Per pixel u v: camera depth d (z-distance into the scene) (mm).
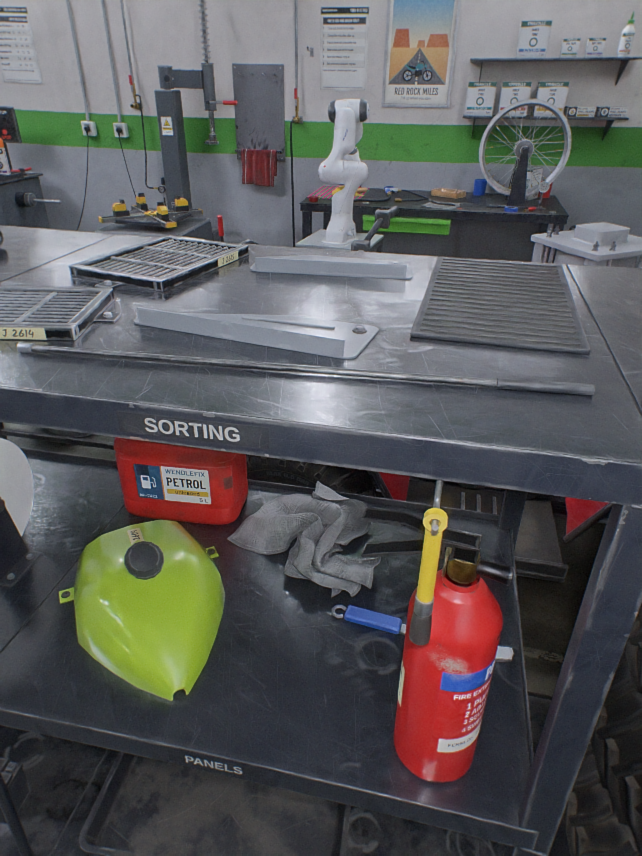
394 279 919
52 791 1305
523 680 933
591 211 3839
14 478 1137
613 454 491
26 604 1063
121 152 4300
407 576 1132
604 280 923
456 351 675
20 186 4218
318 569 1088
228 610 1054
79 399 567
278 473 1719
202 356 653
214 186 4272
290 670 949
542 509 1946
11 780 1233
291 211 4239
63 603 1066
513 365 643
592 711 626
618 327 746
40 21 4005
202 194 4318
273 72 3834
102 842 1219
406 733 785
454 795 790
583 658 593
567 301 814
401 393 582
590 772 1138
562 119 3275
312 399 568
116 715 881
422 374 599
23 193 4175
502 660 960
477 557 651
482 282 885
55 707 892
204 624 966
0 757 1369
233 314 763
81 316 710
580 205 3836
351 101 3087
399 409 553
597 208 3824
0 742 1399
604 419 542
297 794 1299
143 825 1245
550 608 1966
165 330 719
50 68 4132
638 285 901
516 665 965
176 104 3885
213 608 1001
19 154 4473
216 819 1255
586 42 3439
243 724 870
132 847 1211
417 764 792
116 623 932
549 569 1675
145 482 1217
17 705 895
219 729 864
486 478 513
